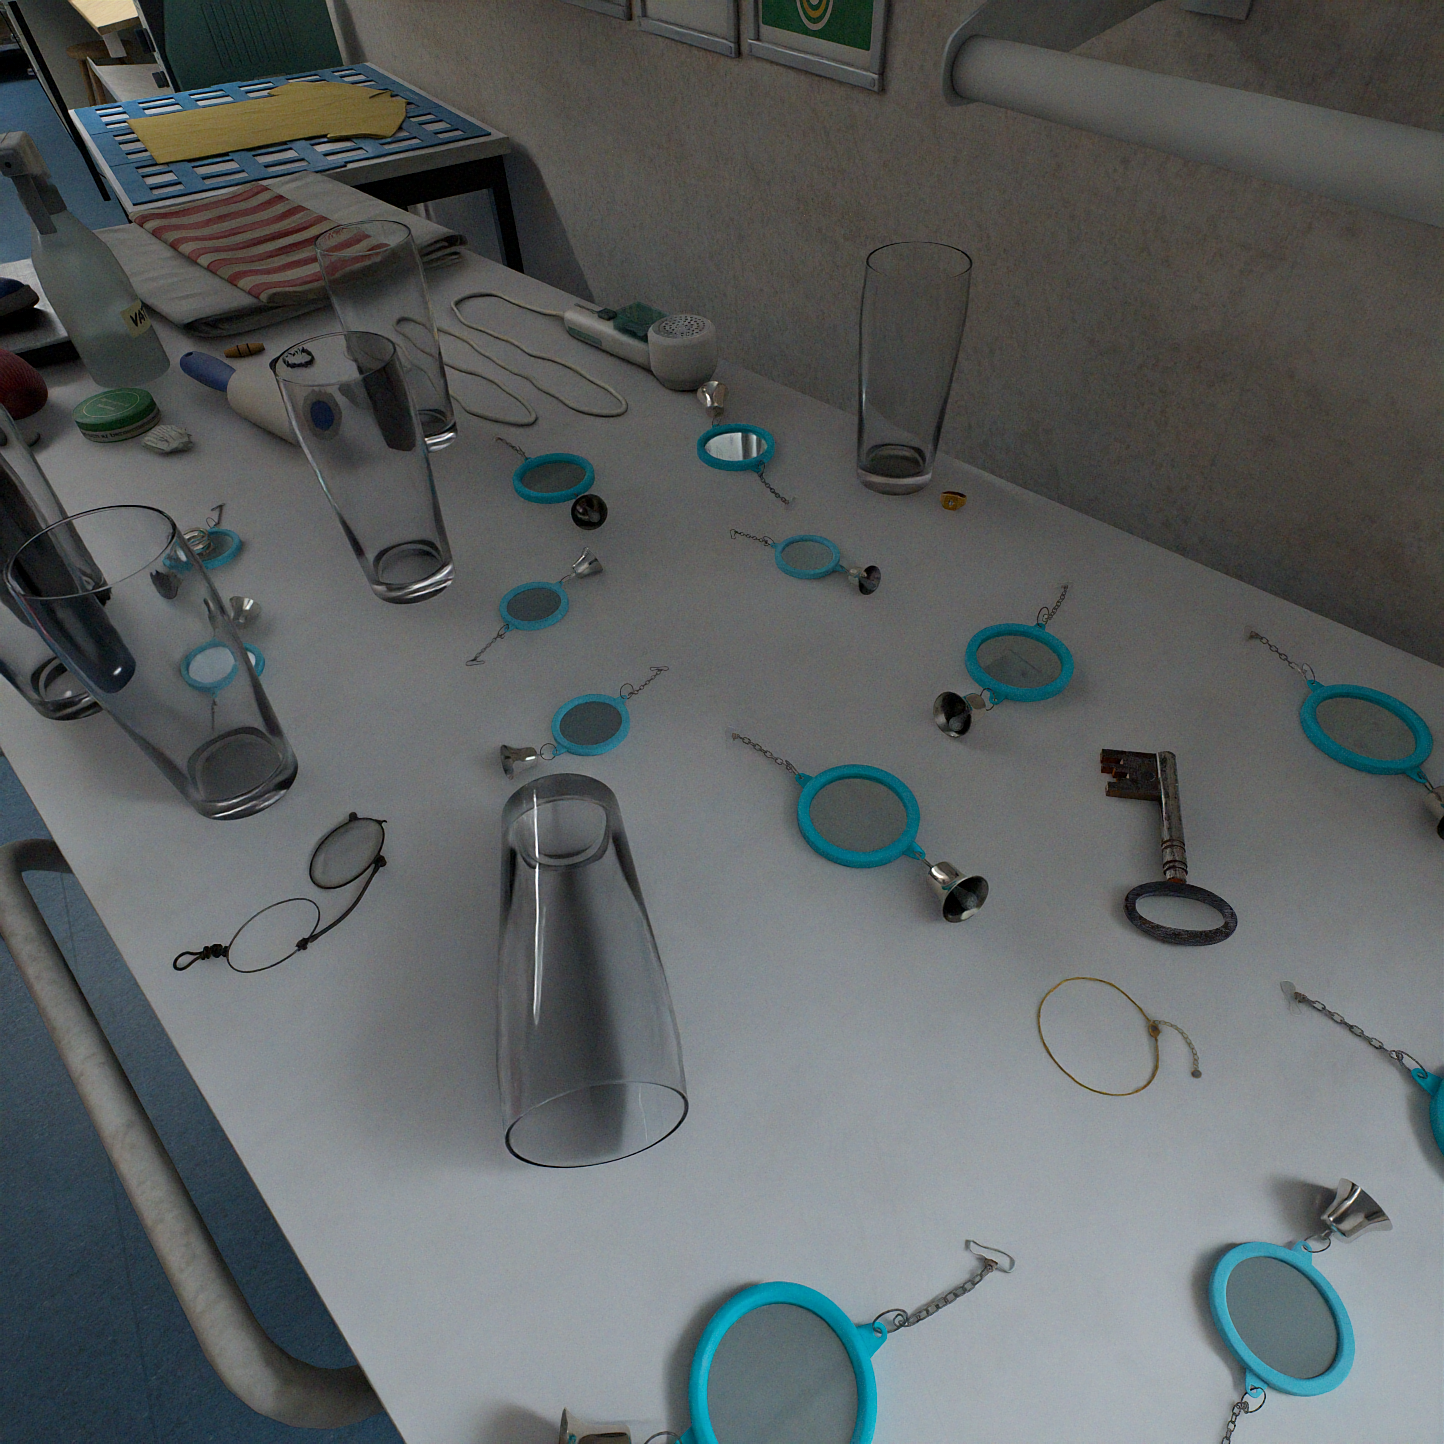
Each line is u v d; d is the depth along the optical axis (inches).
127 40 171.77
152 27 73.67
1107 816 20.31
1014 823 20.25
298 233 44.89
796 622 25.20
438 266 44.09
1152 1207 14.85
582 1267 14.50
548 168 59.59
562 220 61.12
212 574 27.54
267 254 43.05
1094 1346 13.58
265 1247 45.24
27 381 33.91
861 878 19.38
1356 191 15.42
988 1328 13.77
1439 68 20.21
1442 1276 14.06
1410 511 24.54
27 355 37.01
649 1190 15.25
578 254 61.26
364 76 73.18
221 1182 47.41
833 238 39.27
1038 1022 17.04
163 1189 17.09
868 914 18.77
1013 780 21.10
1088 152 27.91
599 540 28.16
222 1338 15.38
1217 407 27.89
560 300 41.02
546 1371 13.57
